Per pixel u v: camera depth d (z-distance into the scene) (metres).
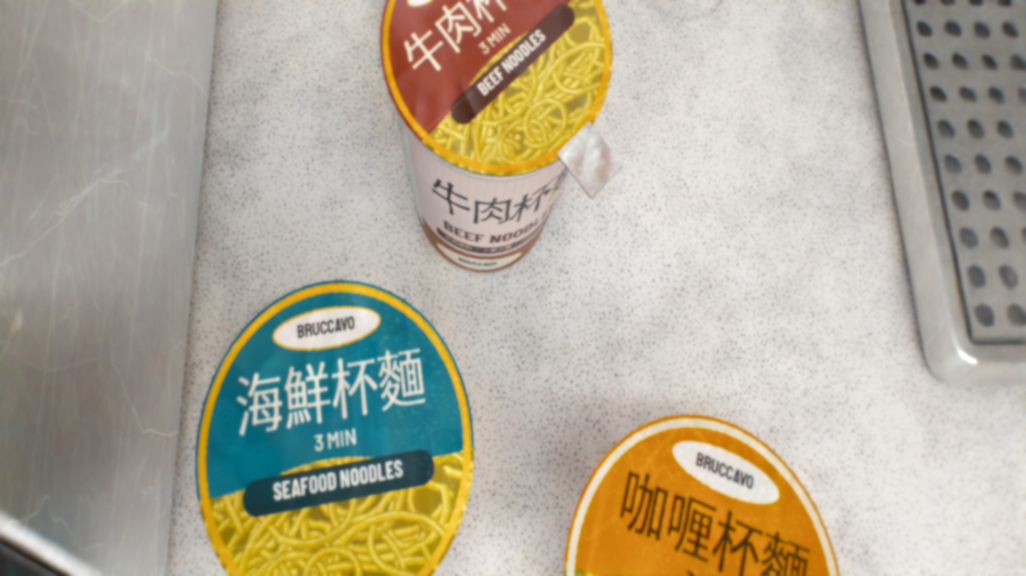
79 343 0.277
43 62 0.251
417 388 0.309
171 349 0.378
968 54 0.464
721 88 0.482
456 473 0.300
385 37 0.354
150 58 0.349
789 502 0.304
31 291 0.243
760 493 0.304
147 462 0.346
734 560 0.297
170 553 0.390
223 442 0.299
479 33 0.357
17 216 0.235
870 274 0.452
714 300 0.442
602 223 0.452
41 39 0.249
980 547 0.411
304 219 0.444
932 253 0.426
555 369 0.426
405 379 0.310
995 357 0.408
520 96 0.349
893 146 0.462
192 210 0.412
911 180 0.445
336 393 0.307
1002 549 0.411
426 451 0.302
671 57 0.487
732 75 0.485
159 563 0.362
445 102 0.346
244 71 0.468
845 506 0.413
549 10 0.362
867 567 0.405
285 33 0.477
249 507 0.293
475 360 0.425
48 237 0.254
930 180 0.436
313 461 0.299
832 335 0.440
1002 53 0.466
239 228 0.440
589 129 0.345
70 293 0.270
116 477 0.311
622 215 0.454
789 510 0.303
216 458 0.297
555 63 0.354
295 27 0.479
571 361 0.428
